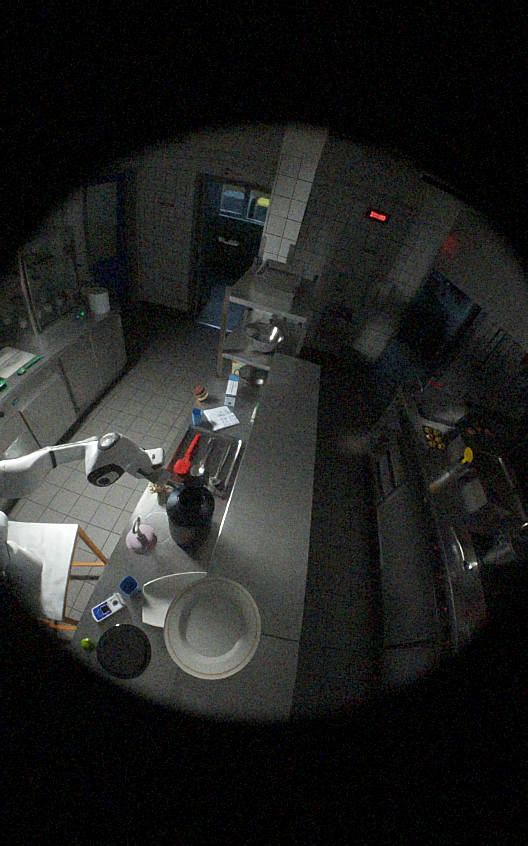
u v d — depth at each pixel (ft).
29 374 5.629
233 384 6.332
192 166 9.412
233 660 2.005
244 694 2.054
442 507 5.482
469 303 15.439
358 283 11.680
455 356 13.028
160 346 12.333
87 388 8.280
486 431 7.890
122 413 9.166
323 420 11.273
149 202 10.601
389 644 5.311
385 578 6.436
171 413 9.674
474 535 5.128
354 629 6.118
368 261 10.943
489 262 4.909
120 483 7.437
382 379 14.804
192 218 10.887
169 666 2.914
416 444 6.809
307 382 5.576
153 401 9.878
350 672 5.403
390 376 15.270
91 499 6.911
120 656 2.811
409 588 5.450
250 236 20.091
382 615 6.296
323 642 5.801
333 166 8.746
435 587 4.730
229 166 9.290
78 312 7.265
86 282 9.169
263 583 2.801
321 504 8.457
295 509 3.506
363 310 12.482
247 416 6.257
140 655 2.887
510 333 4.114
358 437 11.027
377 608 6.572
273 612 2.618
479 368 12.957
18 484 2.040
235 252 21.132
